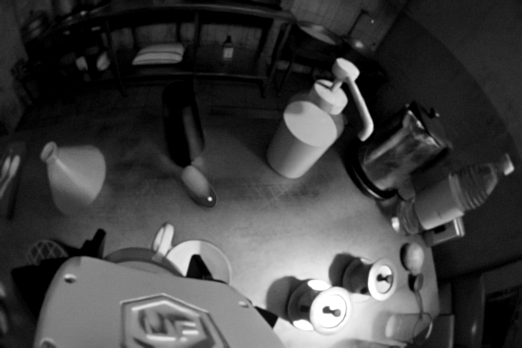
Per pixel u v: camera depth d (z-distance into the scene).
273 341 0.061
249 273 0.285
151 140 0.342
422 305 0.305
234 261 0.288
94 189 0.257
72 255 0.063
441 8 0.842
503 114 0.609
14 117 0.740
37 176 0.219
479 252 0.787
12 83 0.579
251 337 0.059
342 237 0.356
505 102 0.570
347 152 0.448
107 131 0.321
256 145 0.401
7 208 0.138
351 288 0.300
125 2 0.775
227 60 1.437
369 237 0.371
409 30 1.295
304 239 0.335
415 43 1.280
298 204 0.364
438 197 0.284
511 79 0.460
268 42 1.709
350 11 1.396
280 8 1.104
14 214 0.158
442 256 1.136
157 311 0.054
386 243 0.375
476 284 0.628
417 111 0.289
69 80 1.017
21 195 0.183
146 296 0.058
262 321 0.075
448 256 1.076
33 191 0.204
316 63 1.947
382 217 0.405
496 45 0.486
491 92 0.676
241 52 1.655
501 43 0.431
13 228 0.145
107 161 0.296
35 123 0.931
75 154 0.227
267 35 1.585
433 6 0.913
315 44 1.345
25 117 0.890
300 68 2.060
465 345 0.440
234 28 1.512
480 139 0.848
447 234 0.335
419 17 1.120
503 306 0.896
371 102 2.036
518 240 0.453
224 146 0.380
